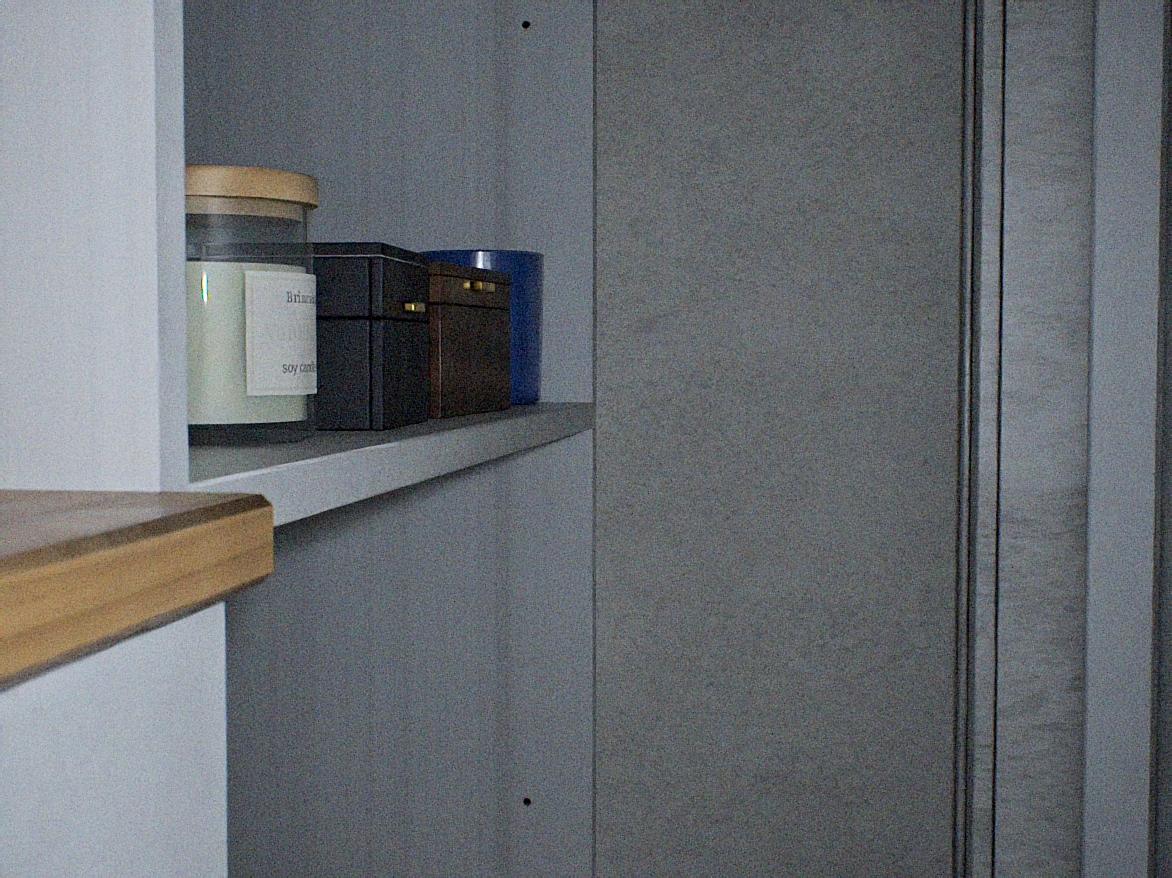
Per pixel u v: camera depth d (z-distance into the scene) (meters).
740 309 1.124
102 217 0.411
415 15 1.128
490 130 1.124
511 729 1.143
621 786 1.154
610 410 1.141
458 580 1.143
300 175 0.620
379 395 0.715
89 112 0.410
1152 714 0.893
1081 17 0.890
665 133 1.126
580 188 1.117
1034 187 0.898
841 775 1.130
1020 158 0.898
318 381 0.717
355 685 1.159
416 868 1.159
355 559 1.154
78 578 0.302
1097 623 0.894
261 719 1.170
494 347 0.943
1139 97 0.877
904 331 1.108
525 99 1.119
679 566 1.140
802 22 1.108
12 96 0.413
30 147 0.413
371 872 1.164
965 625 0.961
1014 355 0.904
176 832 0.378
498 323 0.952
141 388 0.412
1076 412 0.901
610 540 1.146
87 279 0.412
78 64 0.410
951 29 1.094
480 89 1.124
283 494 0.503
